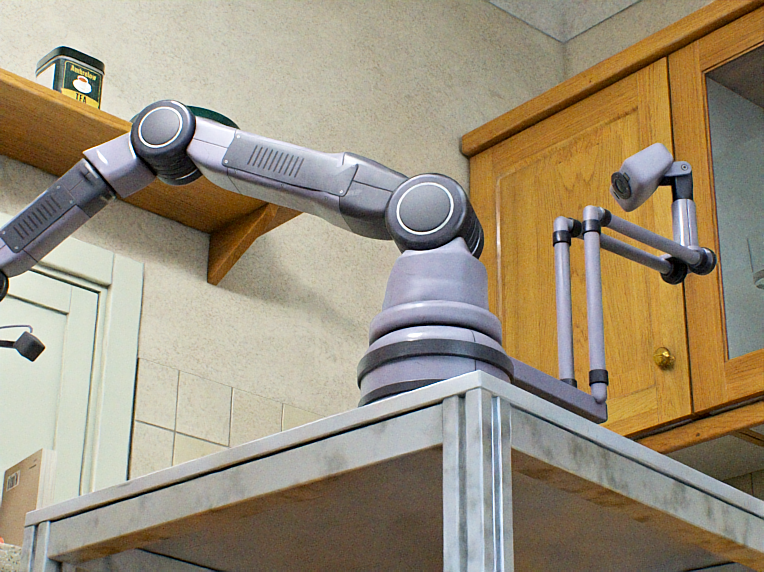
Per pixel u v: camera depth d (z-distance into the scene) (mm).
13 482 2055
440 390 1358
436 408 1357
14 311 2639
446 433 1338
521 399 1369
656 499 1487
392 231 1819
